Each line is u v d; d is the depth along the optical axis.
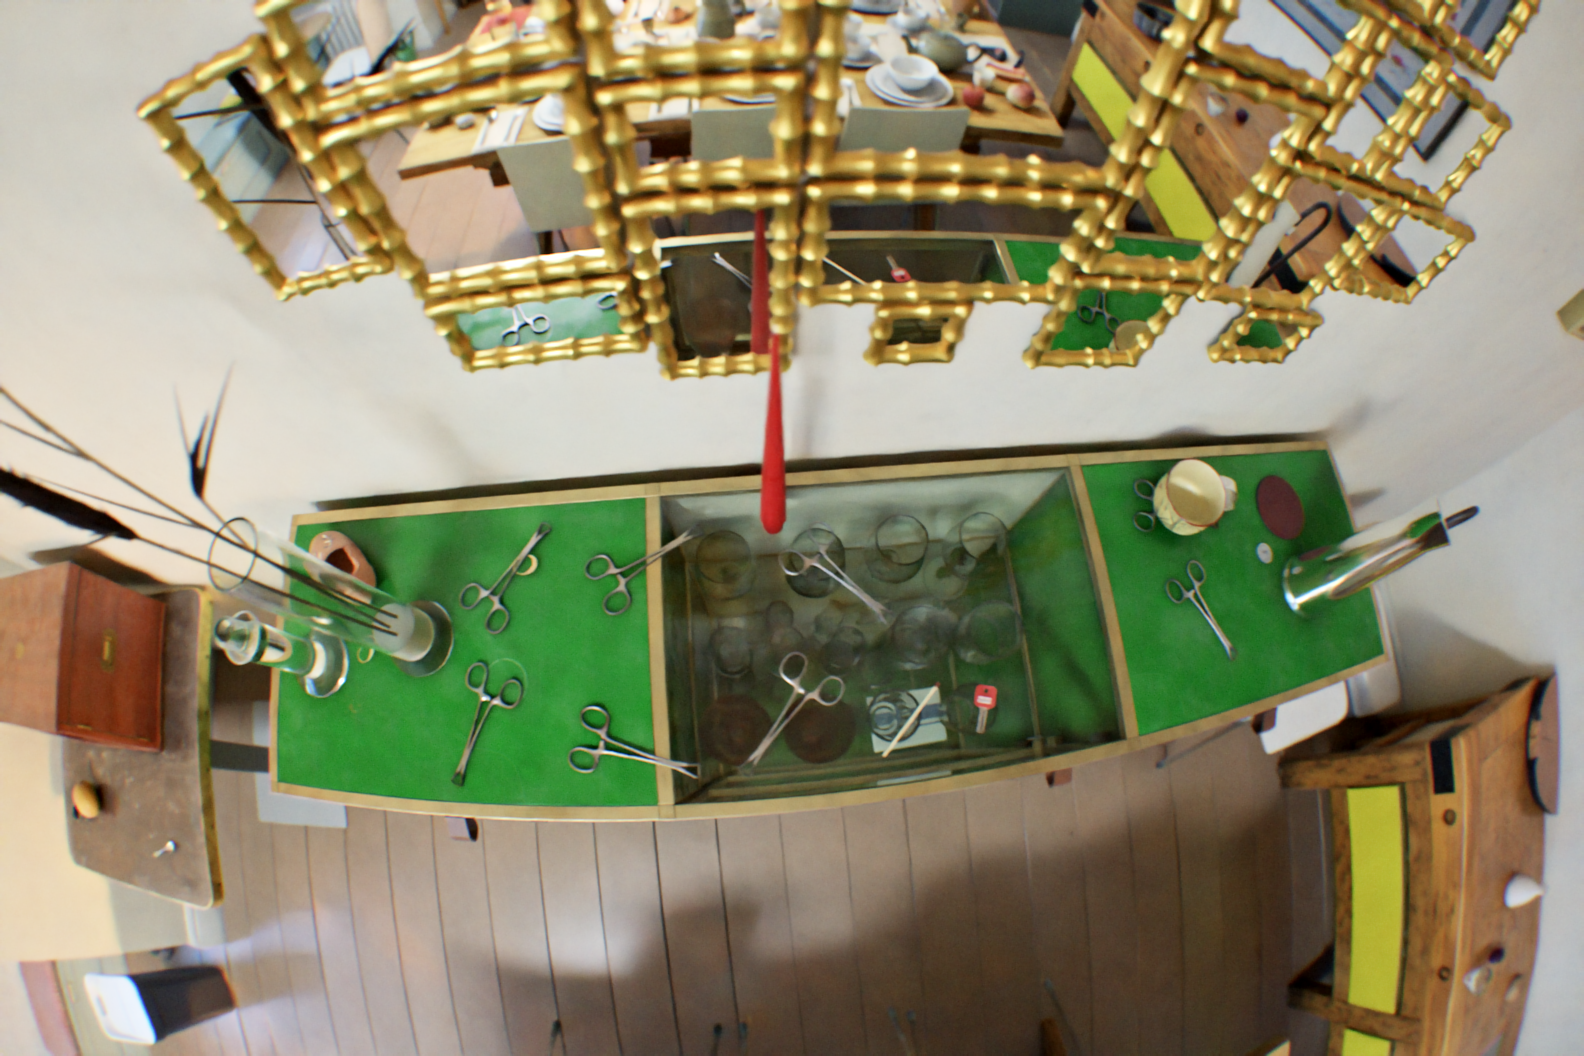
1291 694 0.618
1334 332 0.535
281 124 0.224
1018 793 1.581
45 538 0.656
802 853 1.512
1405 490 1.228
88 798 0.684
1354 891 1.110
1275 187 0.336
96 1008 0.583
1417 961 0.781
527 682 0.608
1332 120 0.264
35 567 0.787
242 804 1.406
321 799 0.536
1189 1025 1.259
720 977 1.366
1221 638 0.643
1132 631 0.650
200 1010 0.913
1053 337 0.510
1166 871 1.477
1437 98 0.215
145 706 0.796
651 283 0.408
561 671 0.615
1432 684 1.385
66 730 0.554
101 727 0.651
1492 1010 0.517
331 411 0.518
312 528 0.658
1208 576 0.677
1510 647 1.051
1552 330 0.478
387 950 1.299
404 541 0.659
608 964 1.365
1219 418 0.727
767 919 1.437
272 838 1.380
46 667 0.563
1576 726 0.718
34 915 0.462
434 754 0.571
